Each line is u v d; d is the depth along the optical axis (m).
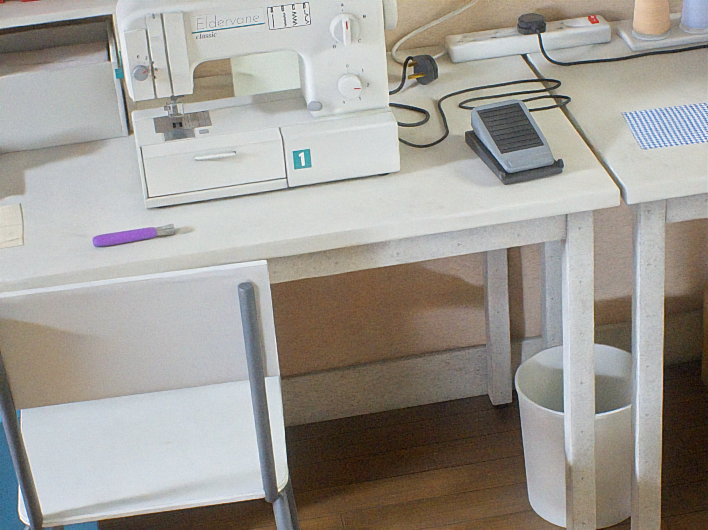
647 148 2.471
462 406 3.227
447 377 3.220
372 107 2.451
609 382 2.940
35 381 2.094
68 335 2.053
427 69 2.718
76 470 2.341
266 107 2.494
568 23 2.858
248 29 2.360
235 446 2.363
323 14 2.369
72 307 2.026
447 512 2.938
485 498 2.965
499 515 2.919
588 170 2.422
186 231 2.349
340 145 2.414
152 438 2.396
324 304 3.114
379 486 3.020
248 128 2.431
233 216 2.379
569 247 2.428
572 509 2.659
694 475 2.978
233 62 2.715
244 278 2.034
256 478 2.291
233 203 2.416
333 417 3.217
